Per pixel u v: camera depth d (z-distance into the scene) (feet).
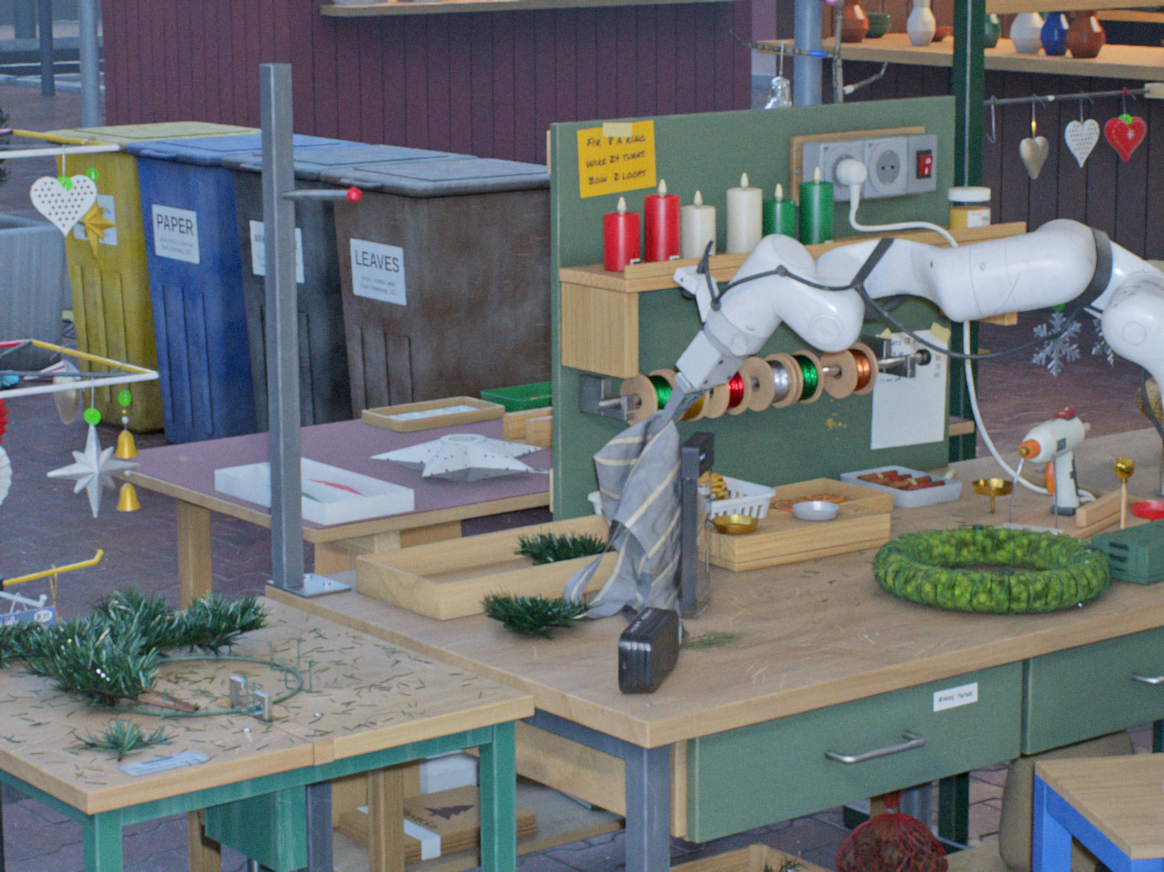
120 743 9.707
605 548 12.006
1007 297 10.555
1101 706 11.530
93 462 12.651
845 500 13.475
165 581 22.989
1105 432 28.843
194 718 10.095
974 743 11.105
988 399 30.694
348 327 25.462
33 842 16.780
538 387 16.247
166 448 14.874
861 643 11.023
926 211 13.945
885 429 13.990
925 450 14.182
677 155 12.940
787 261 10.723
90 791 9.298
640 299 12.931
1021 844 14.227
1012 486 13.172
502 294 24.822
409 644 11.165
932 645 10.988
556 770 10.845
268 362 11.766
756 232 12.804
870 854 13.652
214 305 27.253
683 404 11.237
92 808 9.304
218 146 27.430
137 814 9.480
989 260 10.557
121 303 28.809
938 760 10.995
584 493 12.898
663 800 10.250
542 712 10.668
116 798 9.353
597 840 16.751
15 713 10.169
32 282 32.622
